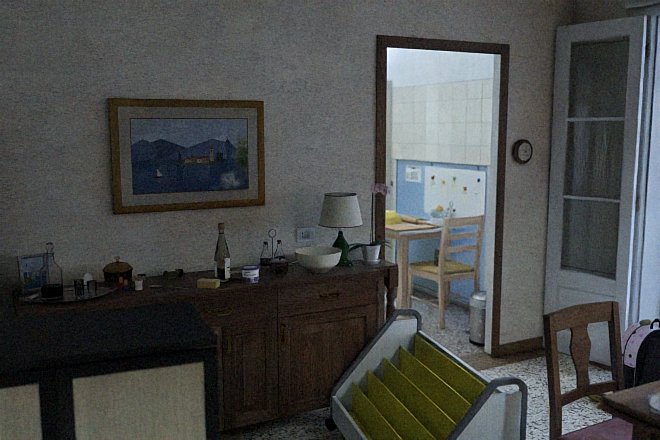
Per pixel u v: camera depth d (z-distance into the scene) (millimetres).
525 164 4612
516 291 4721
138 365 1916
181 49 3410
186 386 1982
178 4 3375
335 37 3810
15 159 3114
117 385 1905
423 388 3318
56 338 1989
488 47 4319
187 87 3449
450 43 4175
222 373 3259
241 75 3577
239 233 3684
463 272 5645
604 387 2677
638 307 4413
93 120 3254
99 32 3217
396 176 6838
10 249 3152
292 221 3827
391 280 3886
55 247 3244
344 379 3549
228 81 3547
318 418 3711
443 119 6054
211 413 2019
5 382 1788
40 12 3086
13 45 3051
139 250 3437
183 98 3446
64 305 2904
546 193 4740
